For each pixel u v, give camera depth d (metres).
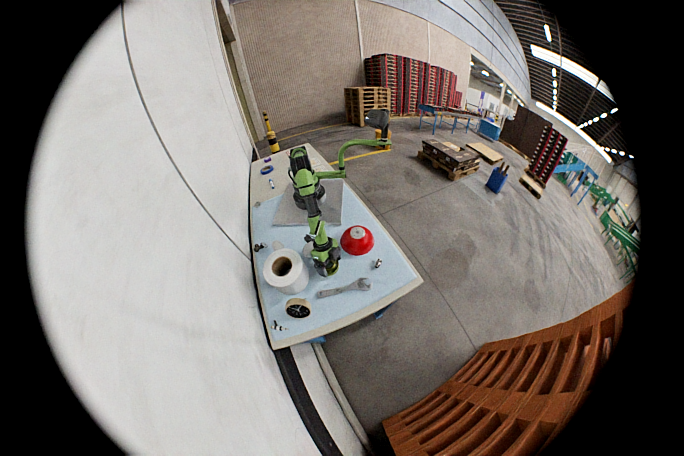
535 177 2.212
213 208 0.501
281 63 3.328
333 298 0.556
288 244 0.735
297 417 0.277
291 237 0.759
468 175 2.416
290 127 5.261
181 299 0.210
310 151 1.372
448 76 4.161
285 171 1.182
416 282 0.548
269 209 0.912
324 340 1.148
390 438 0.354
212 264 0.385
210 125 0.582
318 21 2.376
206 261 0.360
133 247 0.129
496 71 4.308
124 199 0.118
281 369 0.417
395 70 3.798
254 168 1.325
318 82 4.295
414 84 4.365
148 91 0.127
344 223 0.778
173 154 0.285
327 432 0.281
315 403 0.445
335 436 0.317
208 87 0.546
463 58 3.895
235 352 0.283
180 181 0.316
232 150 0.929
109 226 0.082
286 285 0.498
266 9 1.512
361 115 4.128
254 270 0.707
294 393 0.353
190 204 0.354
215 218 0.498
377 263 0.603
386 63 3.508
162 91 0.184
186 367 0.127
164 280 0.184
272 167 1.221
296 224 0.796
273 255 0.578
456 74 4.819
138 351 0.062
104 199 0.072
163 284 0.178
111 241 0.083
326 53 3.479
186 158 0.357
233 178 0.832
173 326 0.156
